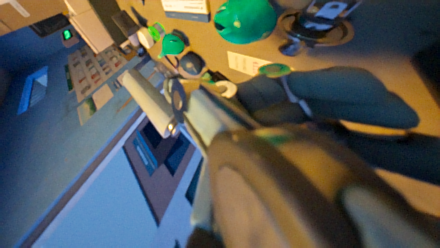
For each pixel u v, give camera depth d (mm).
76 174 1054
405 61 90
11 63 2608
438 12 72
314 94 54
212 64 262
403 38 85
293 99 60
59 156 1196
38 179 1091
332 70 52
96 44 472
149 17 353
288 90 60
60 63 2600
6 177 1162
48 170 1126
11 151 1349
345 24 92
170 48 250
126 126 1324
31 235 885
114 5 475
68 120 1484
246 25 107
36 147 1318
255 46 168
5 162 1273
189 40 273
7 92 2232
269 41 151
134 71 479
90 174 1103
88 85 1852
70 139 1300
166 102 351
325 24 86
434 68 68
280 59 154
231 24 115
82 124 1397
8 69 2599
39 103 1823
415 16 78
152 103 351
